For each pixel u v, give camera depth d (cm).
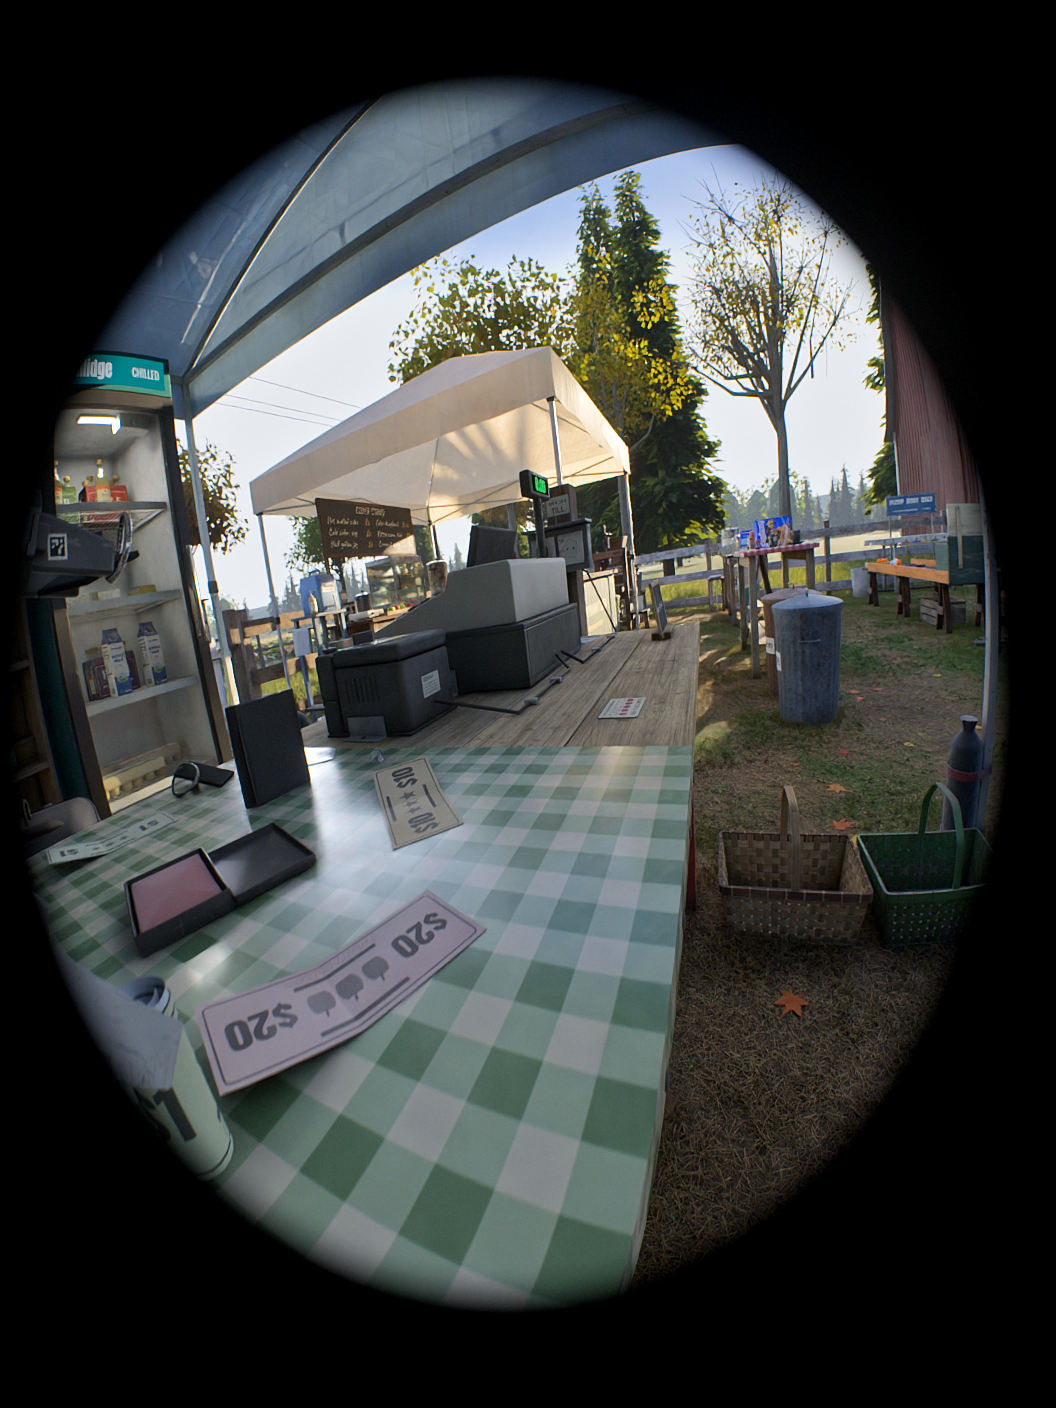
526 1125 15.9
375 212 166.8
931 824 145.8
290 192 176.5
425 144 152.1
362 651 70.7
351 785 53.9
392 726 71.1
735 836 144.8
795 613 246.6
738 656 457.9
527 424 502.4
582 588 155.5
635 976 21.8
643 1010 19.8
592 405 361.1
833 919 111.5
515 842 35.7
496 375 277.6
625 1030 19.1
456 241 156.4
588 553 141.9
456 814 41.9
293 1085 18.5
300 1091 18.2
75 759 142.0
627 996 20.7
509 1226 12.7
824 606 237.9
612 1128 15.3
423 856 36.0
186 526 176.8
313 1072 19.1
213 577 247.9
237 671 438.8
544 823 37.7
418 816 42.8
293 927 29.7
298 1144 15.9
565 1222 12.6
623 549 716.2
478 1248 12.2
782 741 242.7
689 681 72.2
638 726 56.4
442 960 25.0
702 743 262.7
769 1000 103.7
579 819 37.4
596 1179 13.7
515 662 86.6
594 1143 14.9
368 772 57.3
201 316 205.6
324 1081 18.7
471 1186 14.1
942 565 379.2
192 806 55.5
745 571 598.2
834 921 120.5
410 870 34.4
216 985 24.9
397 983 23.8
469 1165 14.8
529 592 93.0
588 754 50.4
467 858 34.7
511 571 84.9
